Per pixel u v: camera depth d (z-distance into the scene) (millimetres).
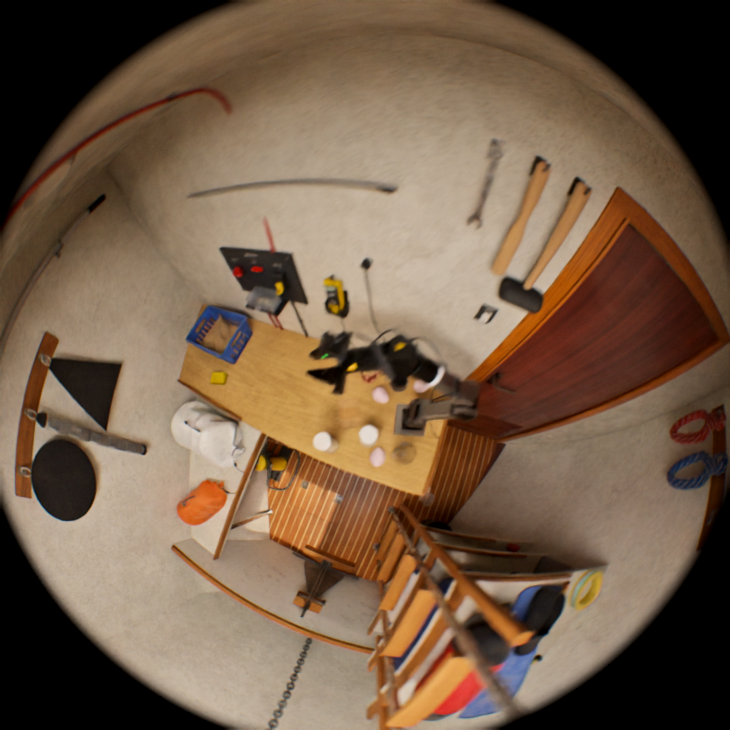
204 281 996
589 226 231
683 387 257
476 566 582
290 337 1142
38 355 208
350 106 224
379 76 160
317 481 1569
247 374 1060
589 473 767
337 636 540
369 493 1525
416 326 759
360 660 560
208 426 910
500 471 1447
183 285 1084
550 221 277
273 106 229
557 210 250
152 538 573
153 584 422
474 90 140
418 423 762
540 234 311
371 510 1469
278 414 973
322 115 247
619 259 233
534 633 189
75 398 361
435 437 914
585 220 228
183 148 307
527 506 1023
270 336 1150
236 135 291
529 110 128
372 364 460
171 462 891
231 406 990
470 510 1355
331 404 989
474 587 307
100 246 438
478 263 448
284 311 1002
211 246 708
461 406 536
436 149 263
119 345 632
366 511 1466
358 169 347
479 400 1089
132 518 511
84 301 416
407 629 336
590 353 481
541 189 215
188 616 442
